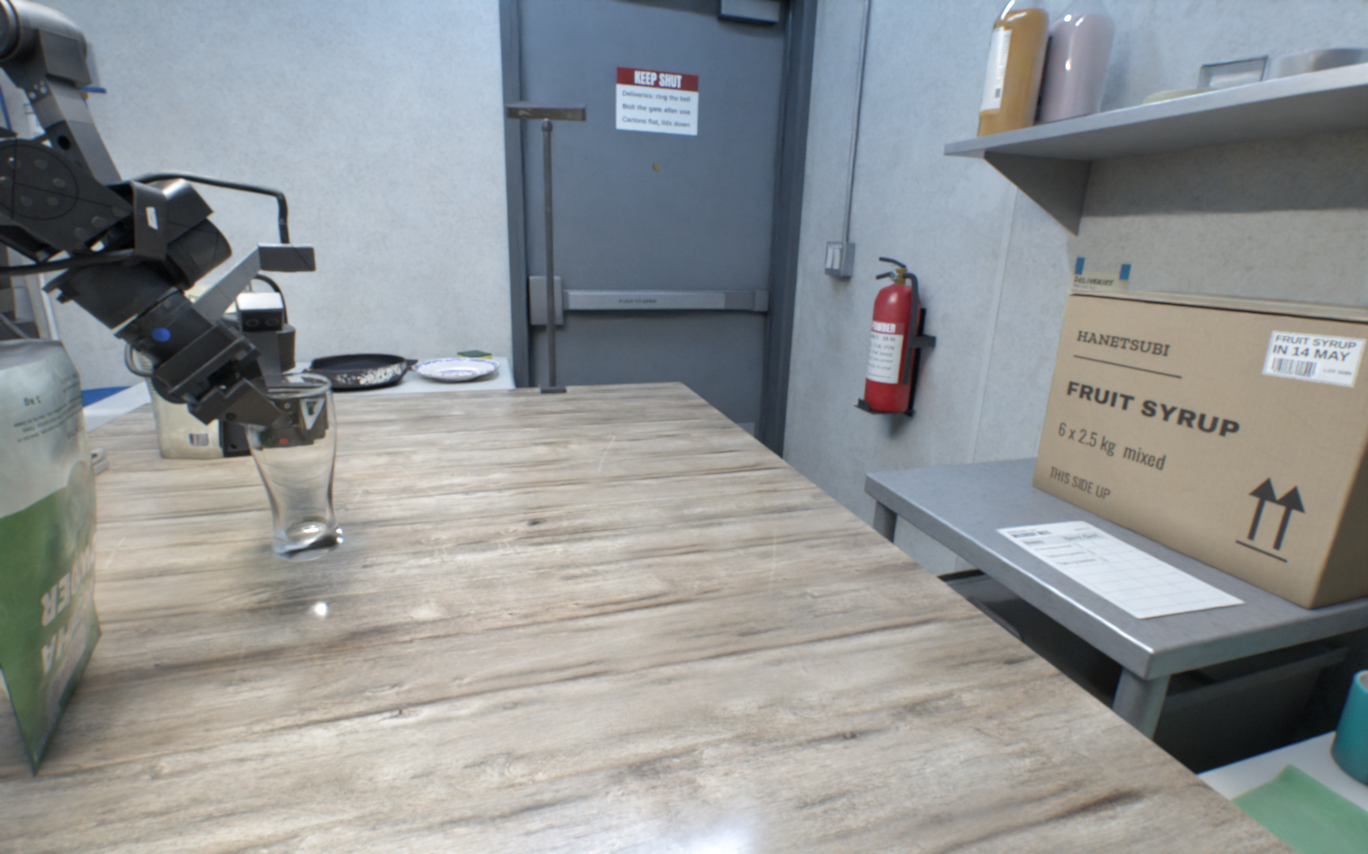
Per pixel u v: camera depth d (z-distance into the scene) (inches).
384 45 72.48
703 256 95.10
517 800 16.11
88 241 19.78
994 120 45.43
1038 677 21.38
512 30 75.51
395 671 20.69
